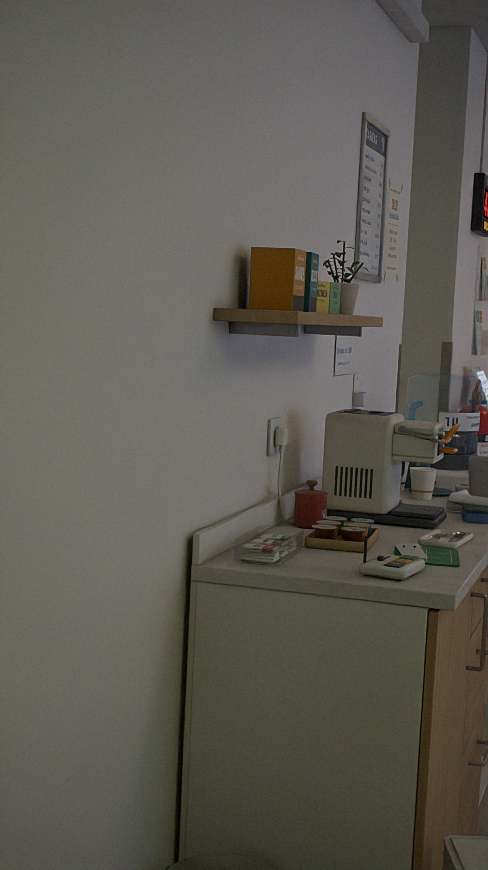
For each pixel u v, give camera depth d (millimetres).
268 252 2519
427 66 5341
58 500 1844
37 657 1817
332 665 2313
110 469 2017
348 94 3332
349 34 3294
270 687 2353
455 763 2649
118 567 2079
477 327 6024
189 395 2342
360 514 2964
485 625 2672
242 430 2669
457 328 5541
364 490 2955
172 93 2149
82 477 1918
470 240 5721
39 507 1787
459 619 2533
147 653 2235
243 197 2557
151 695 2270
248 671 2364
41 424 1774
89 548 1962
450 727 2526
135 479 2121
